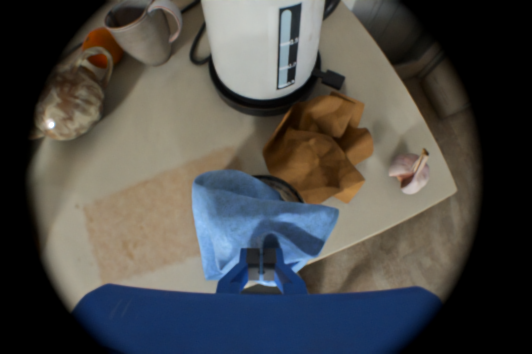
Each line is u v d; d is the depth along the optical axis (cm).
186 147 31.1
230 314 9.1
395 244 109.5
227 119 31.5
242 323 8.7
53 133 26.1
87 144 32.3
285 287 11.3
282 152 28.3
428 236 108.9
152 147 31.4
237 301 9.7
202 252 27.1
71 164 31.9
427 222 110.4
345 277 108.2
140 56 29.3
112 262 28.5
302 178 27.2
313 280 109.0
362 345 7.3
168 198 29.8
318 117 26.6
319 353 7.3
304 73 25.9
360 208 28.0
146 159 31.1
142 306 9.3
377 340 7.4
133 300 9.5
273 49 20.1
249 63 22.2
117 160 31.4
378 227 27.4
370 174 28.8
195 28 35.3
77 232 29.7
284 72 23.6
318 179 26.0
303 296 10.0
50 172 31.9
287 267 12.9
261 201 15.8
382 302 9.2
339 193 26.4
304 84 28.7
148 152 31.3
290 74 24.3
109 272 28.3
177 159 30.8
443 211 110.7
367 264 108.7
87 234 29.5
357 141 24.7
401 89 30.9
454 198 111.6
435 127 120.3
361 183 23.5
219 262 18.1
